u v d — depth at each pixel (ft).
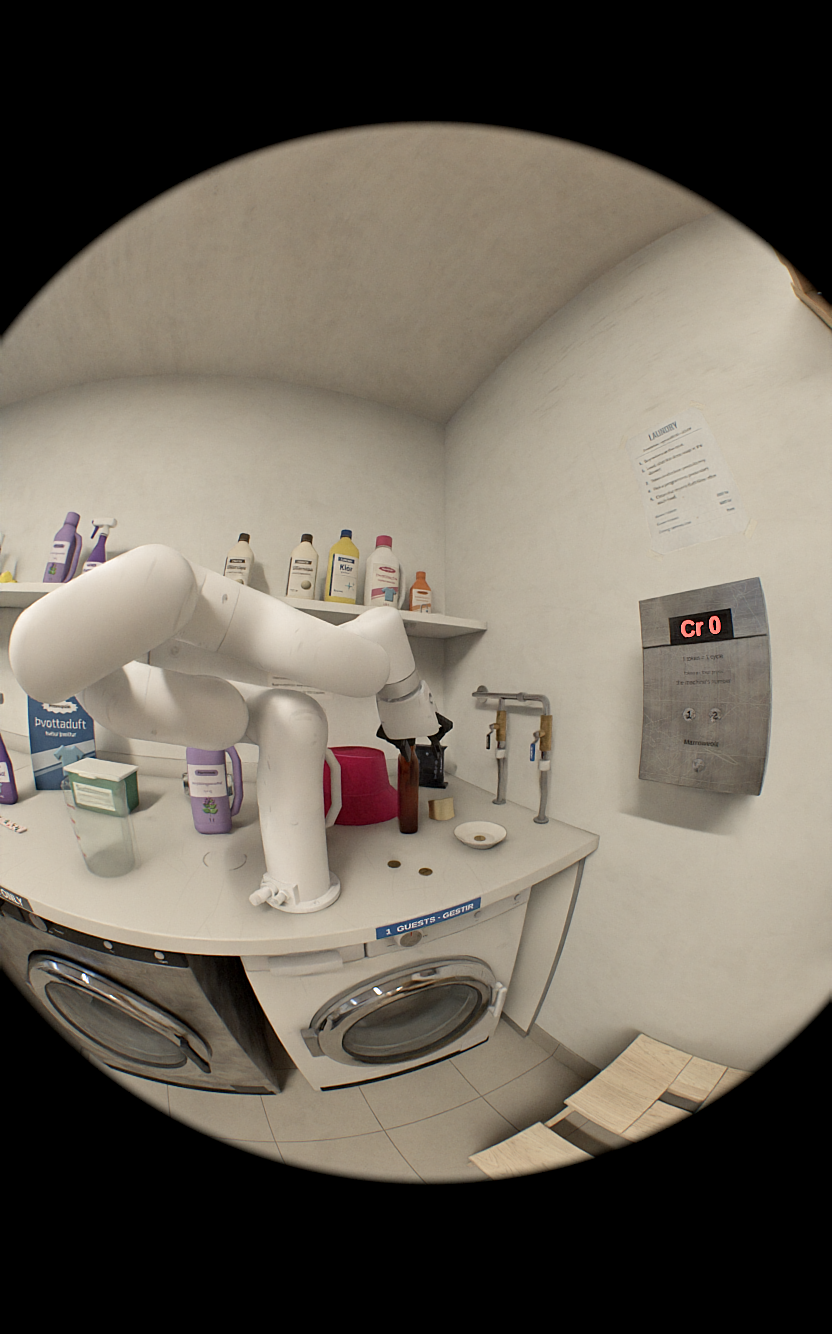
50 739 1.190
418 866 1.551
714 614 1.004
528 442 2.630
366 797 2.257
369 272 1.593
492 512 3.166
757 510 0.947
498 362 2.940
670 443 1.365
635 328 1.276
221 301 1.473
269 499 3.039
